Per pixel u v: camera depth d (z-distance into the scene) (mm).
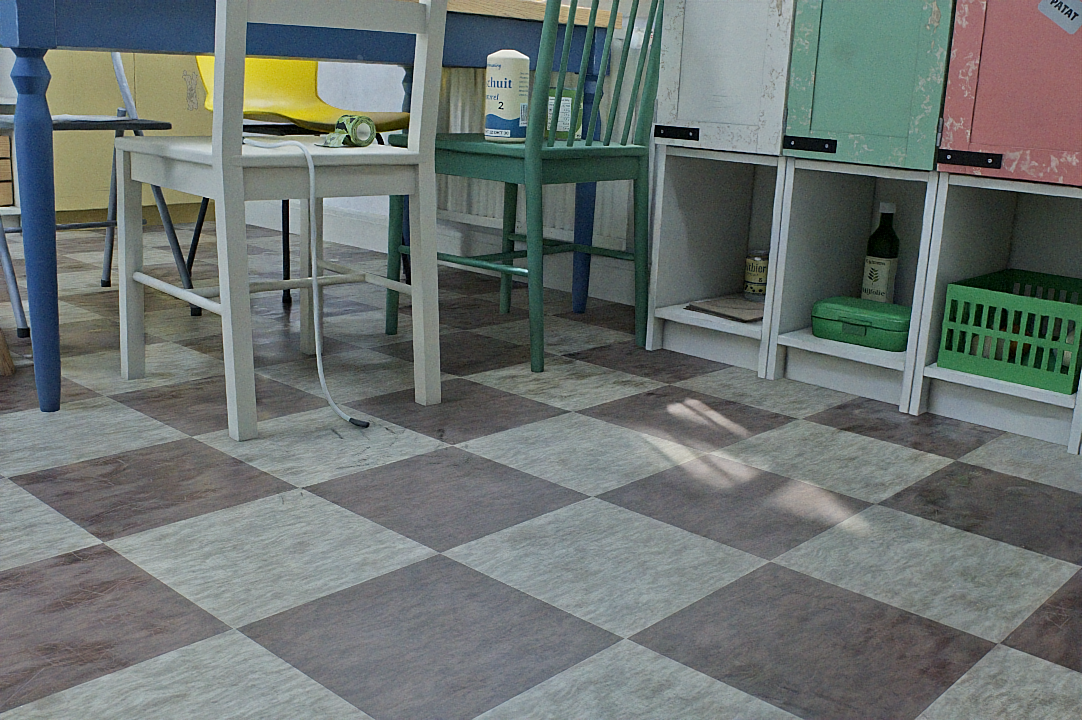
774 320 2292
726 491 1666
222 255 1736
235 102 1683
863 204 2461
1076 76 1804
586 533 1487
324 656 1140
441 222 3519
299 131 2895
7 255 2399
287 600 1257
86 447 1716
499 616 1245
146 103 3913
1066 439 1963
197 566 1329
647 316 2560
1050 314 1932
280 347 2391
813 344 2239
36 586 1254
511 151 2231
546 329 2687
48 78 1752
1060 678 1160
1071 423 1953
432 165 1959
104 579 1281
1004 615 1300
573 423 1961
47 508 1475
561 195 3026
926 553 1471
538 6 2499
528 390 2155
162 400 1975
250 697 1057
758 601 1311
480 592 1301
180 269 2661
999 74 1889
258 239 3867
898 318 2170
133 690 1057
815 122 2139
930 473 1787
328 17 1735
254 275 3199
